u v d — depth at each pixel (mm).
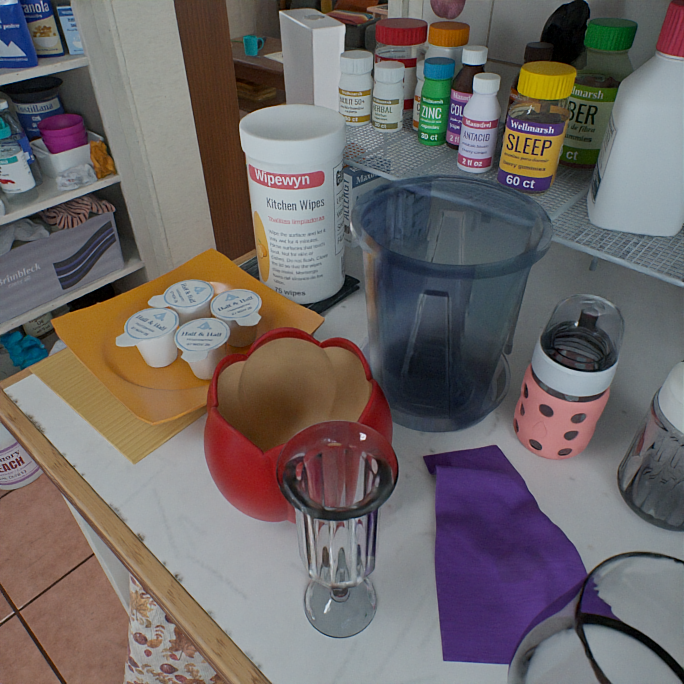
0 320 1508
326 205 592
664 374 585
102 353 575
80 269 1616
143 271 1916
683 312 664
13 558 1418
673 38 439
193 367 548
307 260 622
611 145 490
